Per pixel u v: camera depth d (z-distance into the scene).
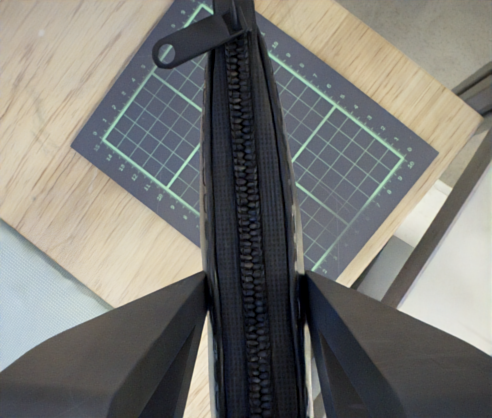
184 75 0.322
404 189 0.316
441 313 0.311
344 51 0.313
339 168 0.318
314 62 0.312
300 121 0.317
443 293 0.309
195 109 0.323
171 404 0.117
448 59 1.058
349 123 0.314
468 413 0.070
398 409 0.073
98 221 0.342
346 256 0.324
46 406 0.074
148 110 0.327
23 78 0.336
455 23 1.047
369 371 0.087
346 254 0.324
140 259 0.342
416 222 0.962
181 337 0.116
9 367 0.082
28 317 0.353
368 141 0.314
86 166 0.339
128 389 0.081
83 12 0.327
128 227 0.340
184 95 0.323
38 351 0.088
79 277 0.348
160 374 0.100
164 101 0.325
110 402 0.074
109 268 0.345
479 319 0.308
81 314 0.349
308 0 0.311
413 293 0.311
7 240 0.349
